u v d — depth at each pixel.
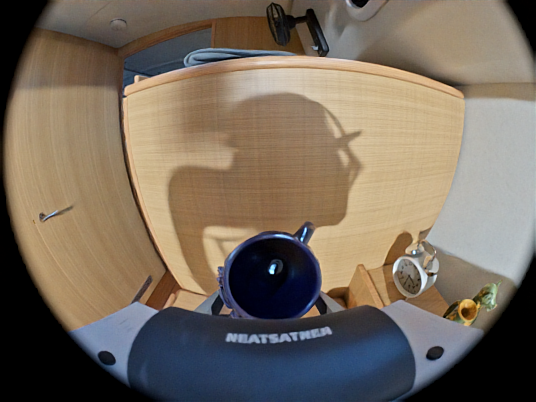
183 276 0.314
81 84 0.399
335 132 0.228
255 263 0.161
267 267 0.182
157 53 0.981
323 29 0.425
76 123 0.412
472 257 0.122
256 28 0.676
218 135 0.231
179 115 0.224
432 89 0.204
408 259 0.201
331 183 0.245
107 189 0.646
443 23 0.089
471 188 0.187
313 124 0.226
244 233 0.269
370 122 0.223
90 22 0.262
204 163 0.241
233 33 0.682
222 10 0.587
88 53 0.379
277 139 0.231
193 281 0.316
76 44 0.292
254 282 0.157
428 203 0.257
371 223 0.264
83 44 0.346
